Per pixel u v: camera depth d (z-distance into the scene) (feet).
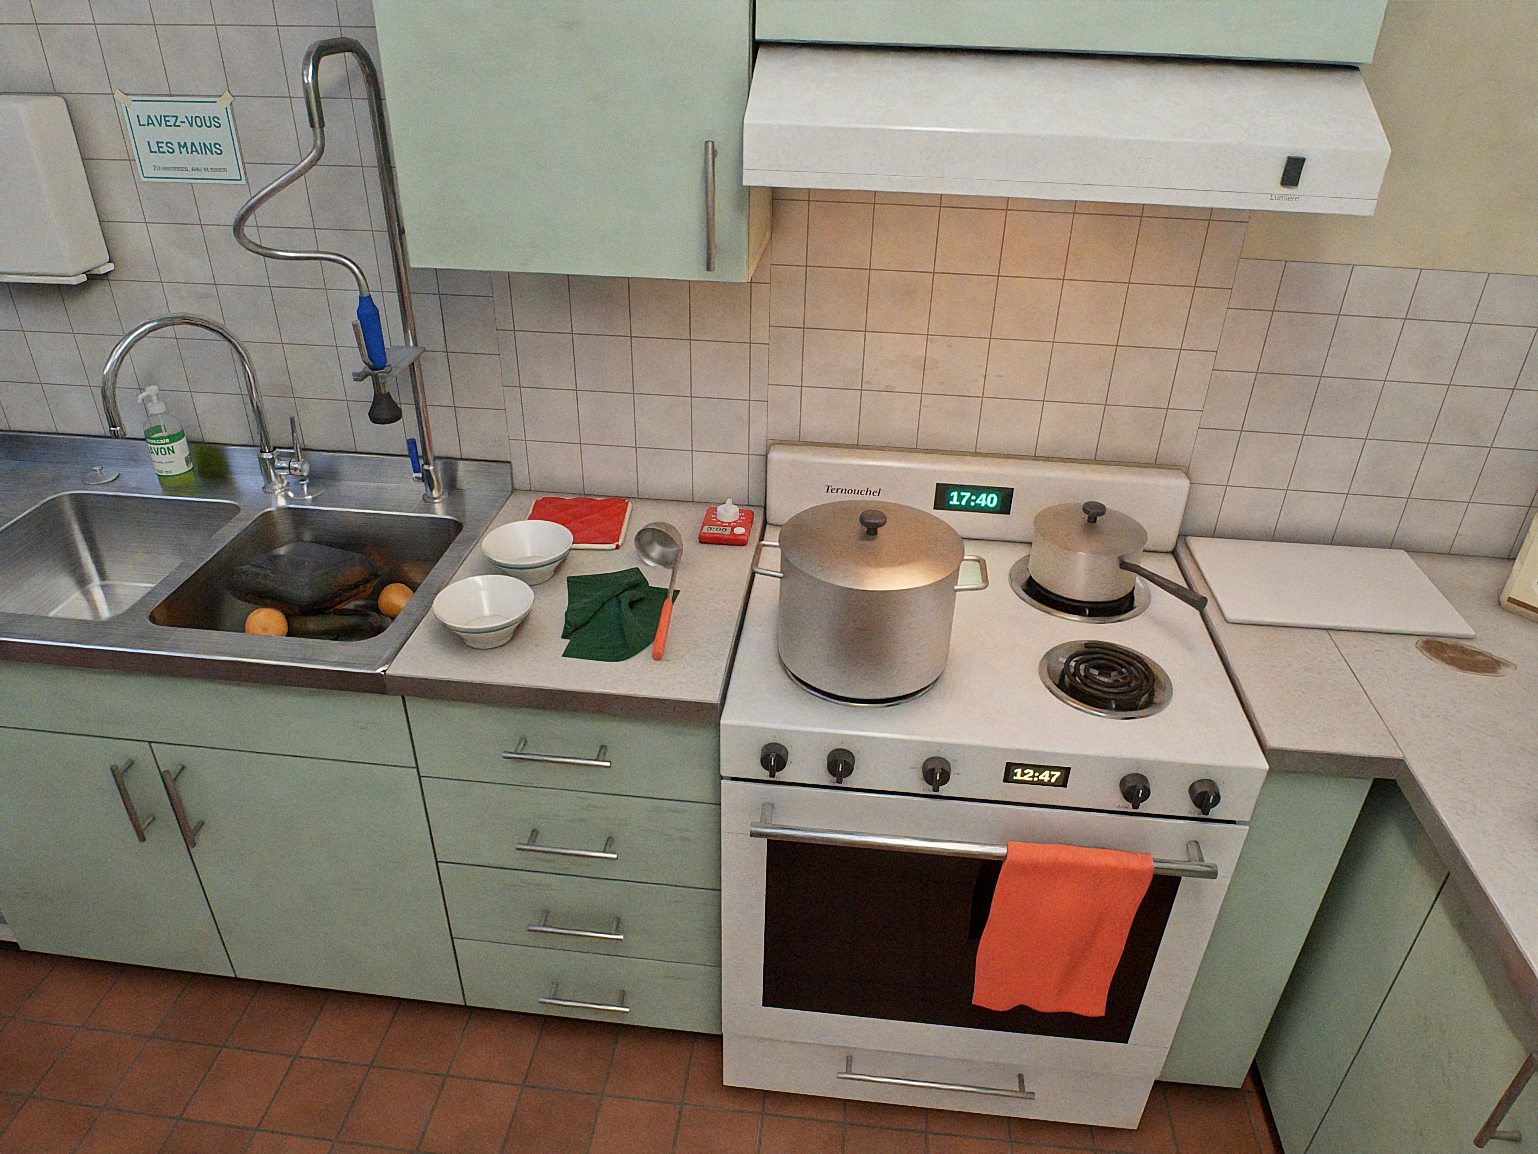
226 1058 6.565
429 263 4.983
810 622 4.824
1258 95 4.119
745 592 5.789
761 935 5.554
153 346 6.546
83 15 5.572
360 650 5.221
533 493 6.753
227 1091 6.373
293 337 6.411
